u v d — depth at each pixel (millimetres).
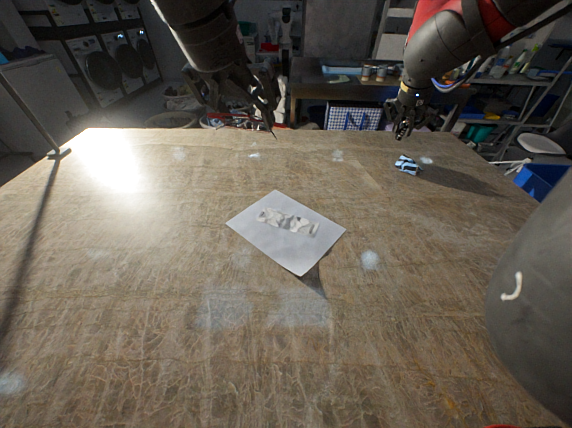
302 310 449
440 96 1957
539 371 105
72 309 440
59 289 469
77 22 2863
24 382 353
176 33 229
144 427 320
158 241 569
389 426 326
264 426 324
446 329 427
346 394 353
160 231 593
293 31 4293
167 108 2361
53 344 394
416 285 494
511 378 371
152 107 3797
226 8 227
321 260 537
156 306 449
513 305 115
